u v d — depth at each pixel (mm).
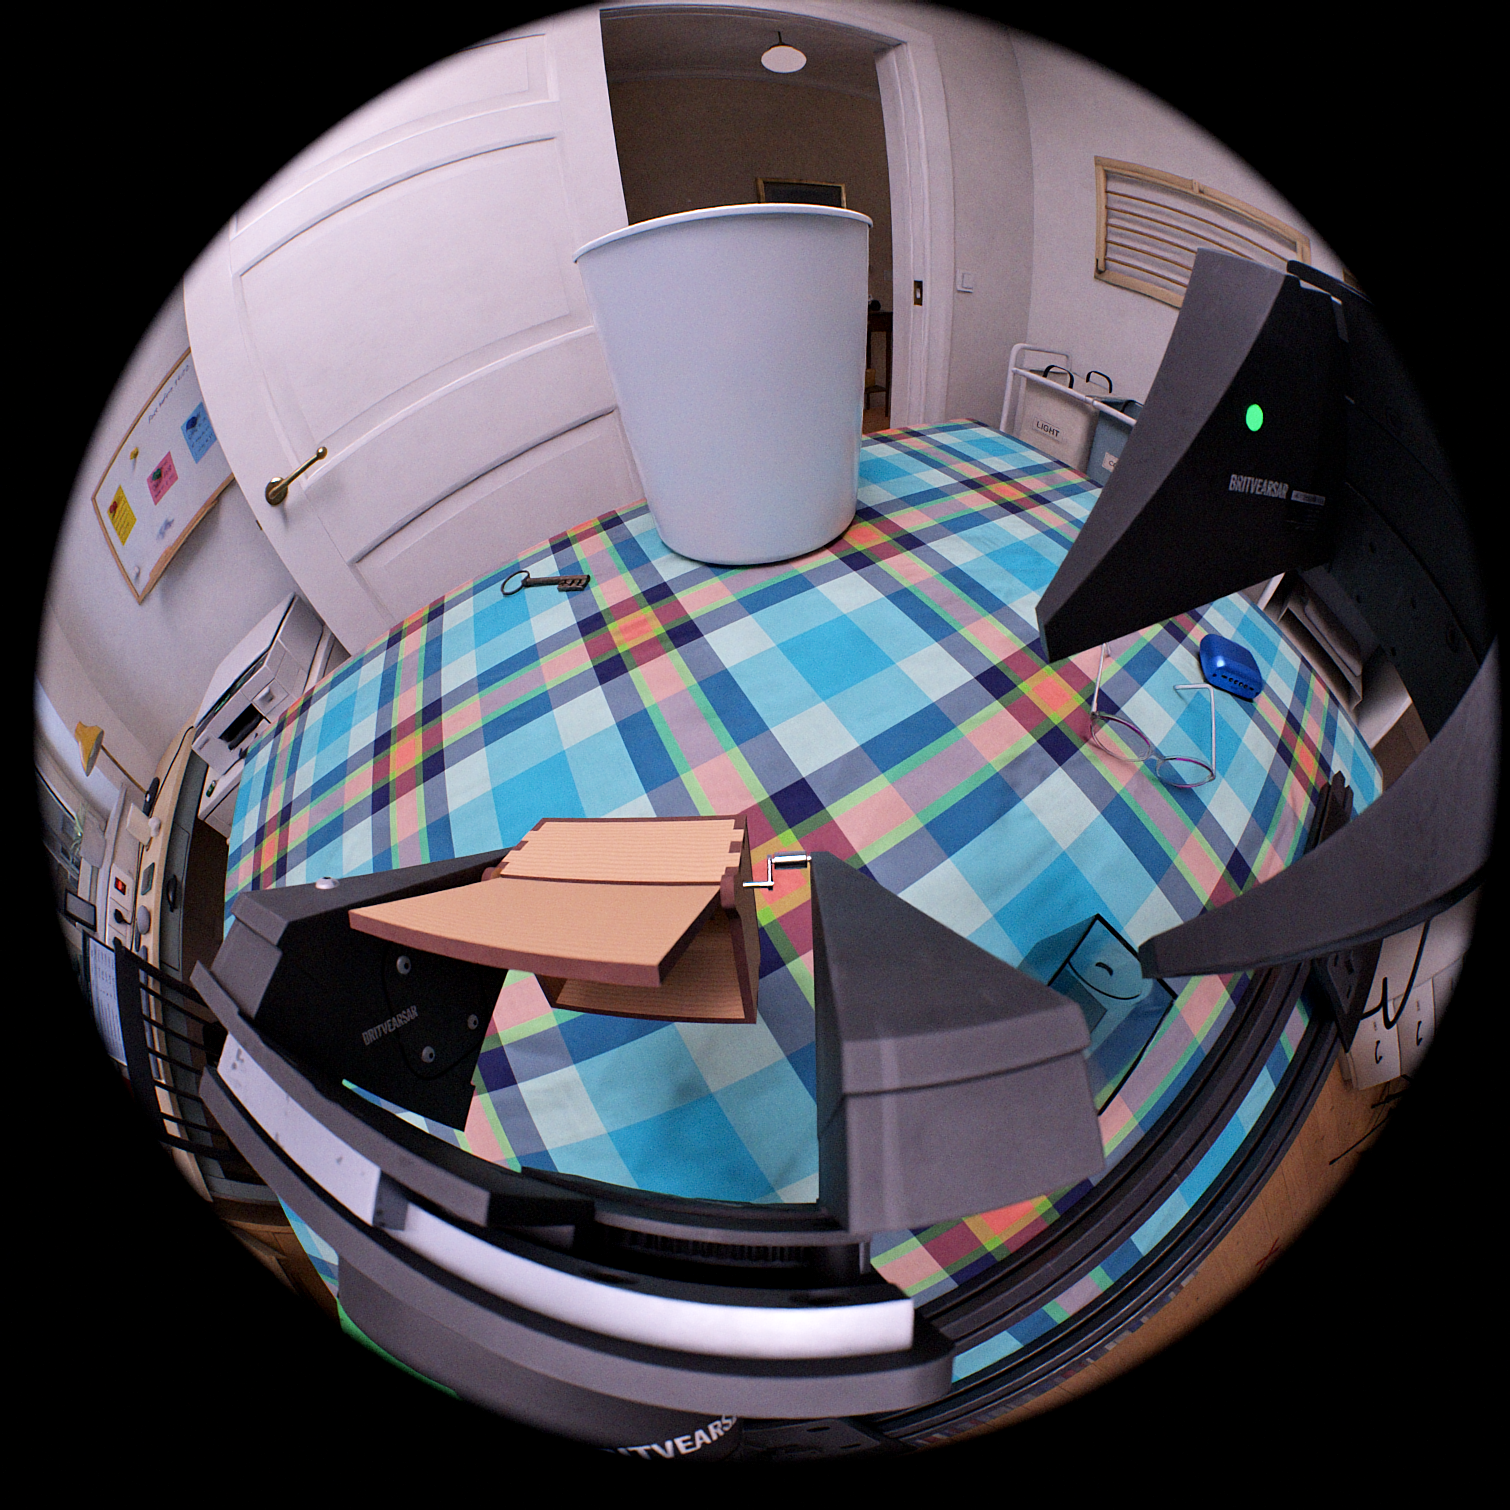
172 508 270
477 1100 200
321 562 548
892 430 720
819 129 1011
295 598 665
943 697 362
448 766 364
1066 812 292
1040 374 1044
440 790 349
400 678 448
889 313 2077
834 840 302
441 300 421
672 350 285
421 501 655
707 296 243
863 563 473
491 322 524
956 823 299
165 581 346
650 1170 181
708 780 337
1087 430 971
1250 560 51
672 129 850
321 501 487
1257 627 388
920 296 959
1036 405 1058
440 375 530
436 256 343
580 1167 179
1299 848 220
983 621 410
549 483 847
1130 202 369
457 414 603
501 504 796
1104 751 317
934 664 383
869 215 1642
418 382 506
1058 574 70
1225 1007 175
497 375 608
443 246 336
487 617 489
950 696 362
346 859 310
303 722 433
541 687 409
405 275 330
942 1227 142
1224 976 190
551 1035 233
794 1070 218
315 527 503
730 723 365
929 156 514
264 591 632
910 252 847
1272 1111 89
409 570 718
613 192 440
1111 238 561
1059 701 349
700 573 485
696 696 384
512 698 405
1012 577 448
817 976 83
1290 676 334
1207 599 60
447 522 727
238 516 467
